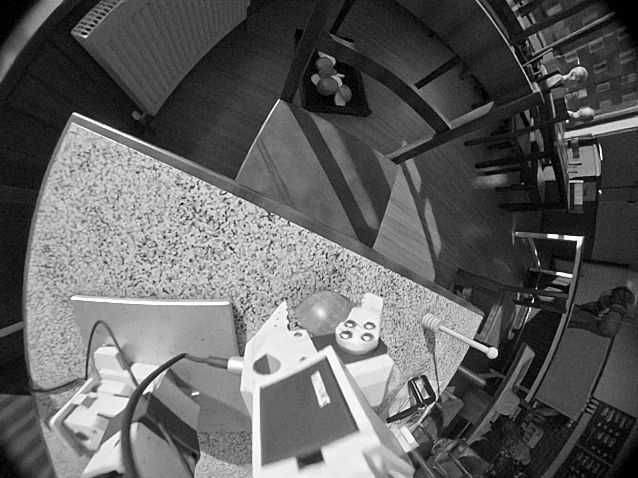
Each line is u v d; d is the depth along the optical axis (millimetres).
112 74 268
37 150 193
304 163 439
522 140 895
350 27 863
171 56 407
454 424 2079
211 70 682
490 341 908
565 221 2003
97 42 160
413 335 231
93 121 94
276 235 164
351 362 78
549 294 634
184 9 288
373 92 966
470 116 277
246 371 71
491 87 194
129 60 270
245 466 178
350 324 94
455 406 915
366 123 971
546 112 705
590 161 865
